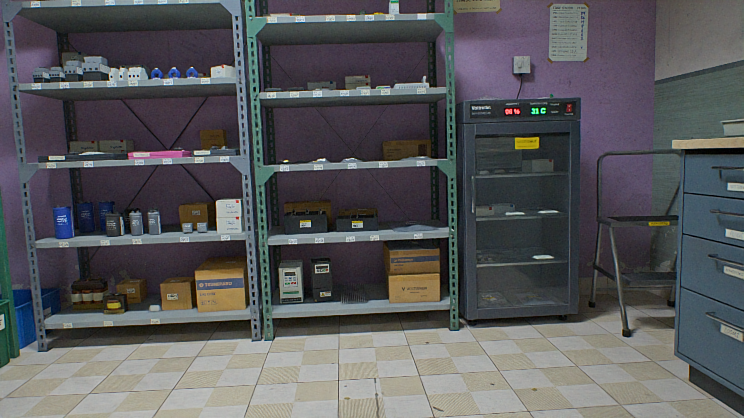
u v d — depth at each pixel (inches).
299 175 105.89
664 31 103.82
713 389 64.47
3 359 82.43
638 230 111.31
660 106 106.26
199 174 104.72
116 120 102.63
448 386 70.50
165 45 101.58
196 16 91.67
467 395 67.68
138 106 102.57
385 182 107.05
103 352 87.52
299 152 105.37
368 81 97.86
